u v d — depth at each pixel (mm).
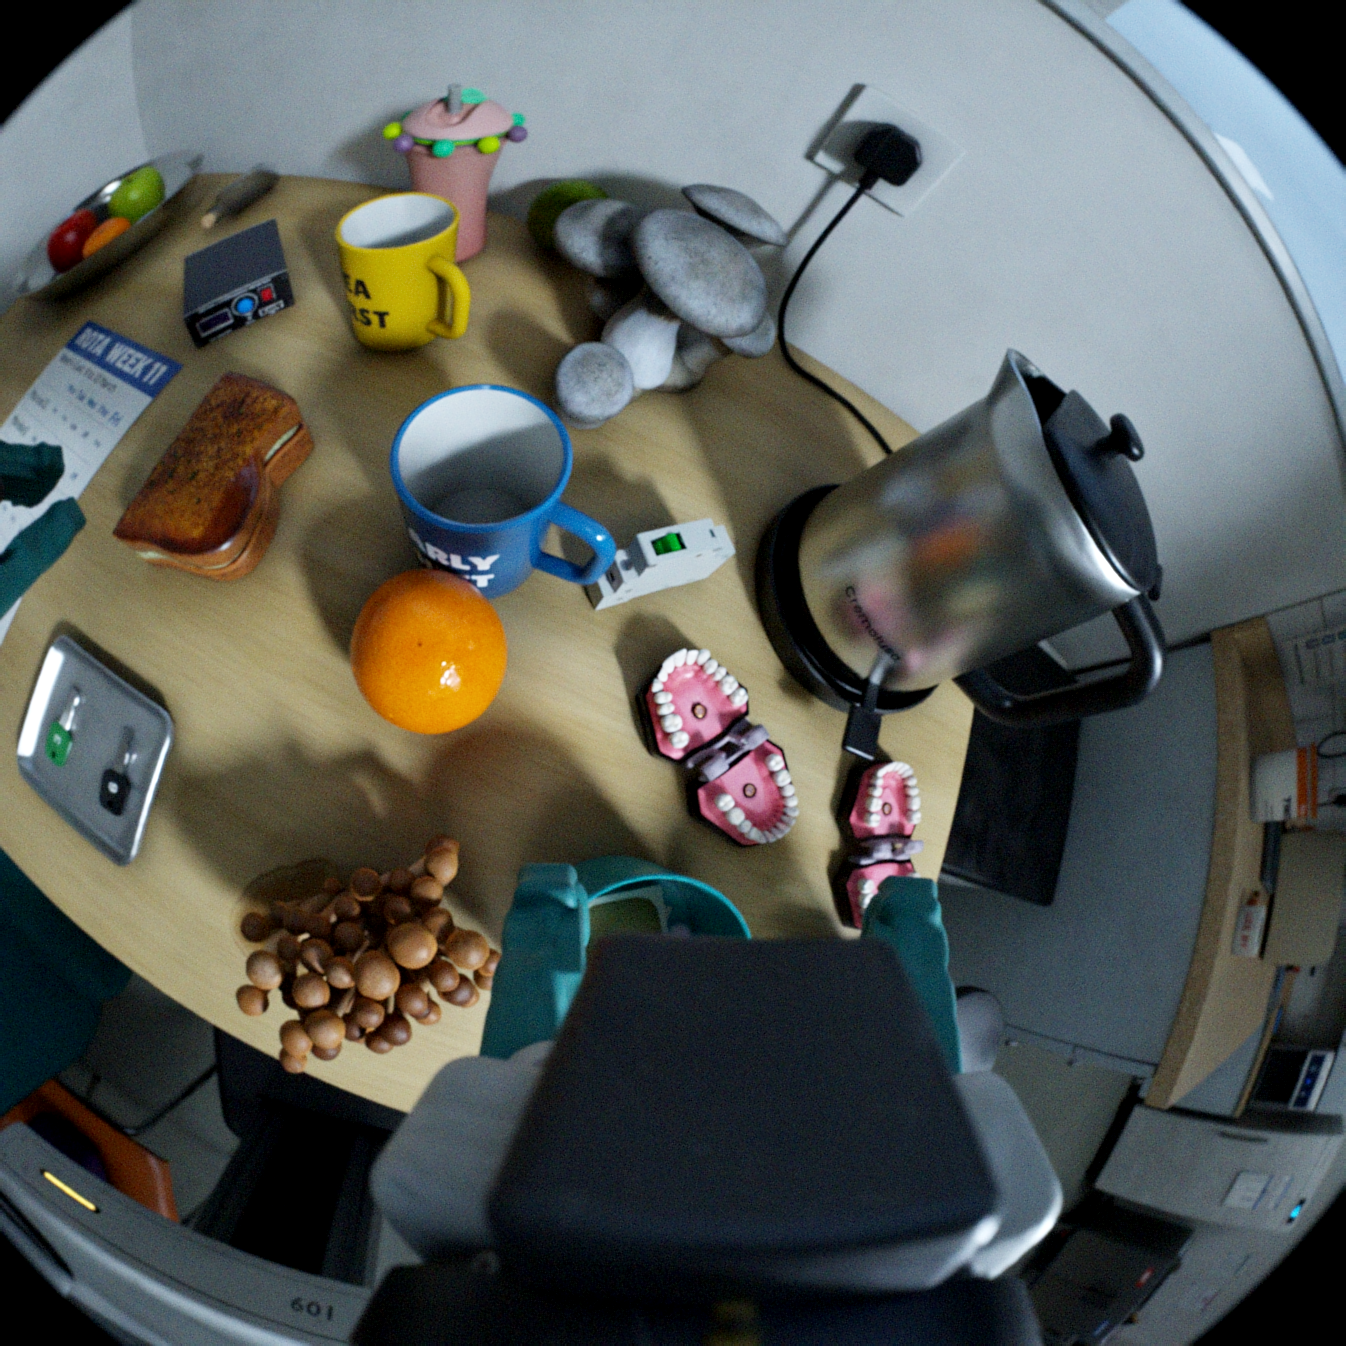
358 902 198
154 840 198
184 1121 542
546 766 282
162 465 191
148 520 185
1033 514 174
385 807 250
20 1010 176
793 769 329
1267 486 246
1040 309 277
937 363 381
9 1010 159
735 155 263
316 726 245
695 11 142
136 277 219
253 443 211
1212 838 372
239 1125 458
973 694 318
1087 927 498
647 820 294
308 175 302
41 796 158
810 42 149
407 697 205
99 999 296
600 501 321
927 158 204
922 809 359
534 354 328
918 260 295
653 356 308
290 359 269
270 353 264
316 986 150
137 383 221
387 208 220
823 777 335
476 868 260
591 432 329
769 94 202
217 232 253
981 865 490
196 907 200
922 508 224
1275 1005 792
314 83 183
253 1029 195
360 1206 367
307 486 263
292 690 244
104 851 173
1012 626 217
